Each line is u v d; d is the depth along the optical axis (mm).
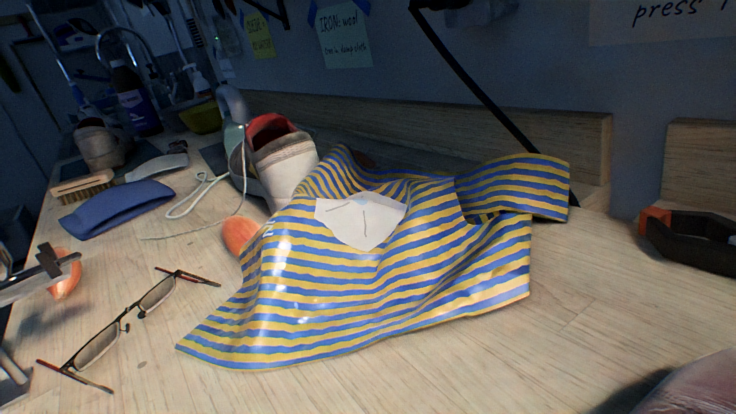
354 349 287
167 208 654
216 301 387
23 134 3353
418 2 378
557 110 425
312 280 340
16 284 317
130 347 355
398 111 627
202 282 413
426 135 596
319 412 253
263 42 984
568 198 375
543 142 438
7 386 342
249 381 288
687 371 173
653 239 310
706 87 322
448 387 247
